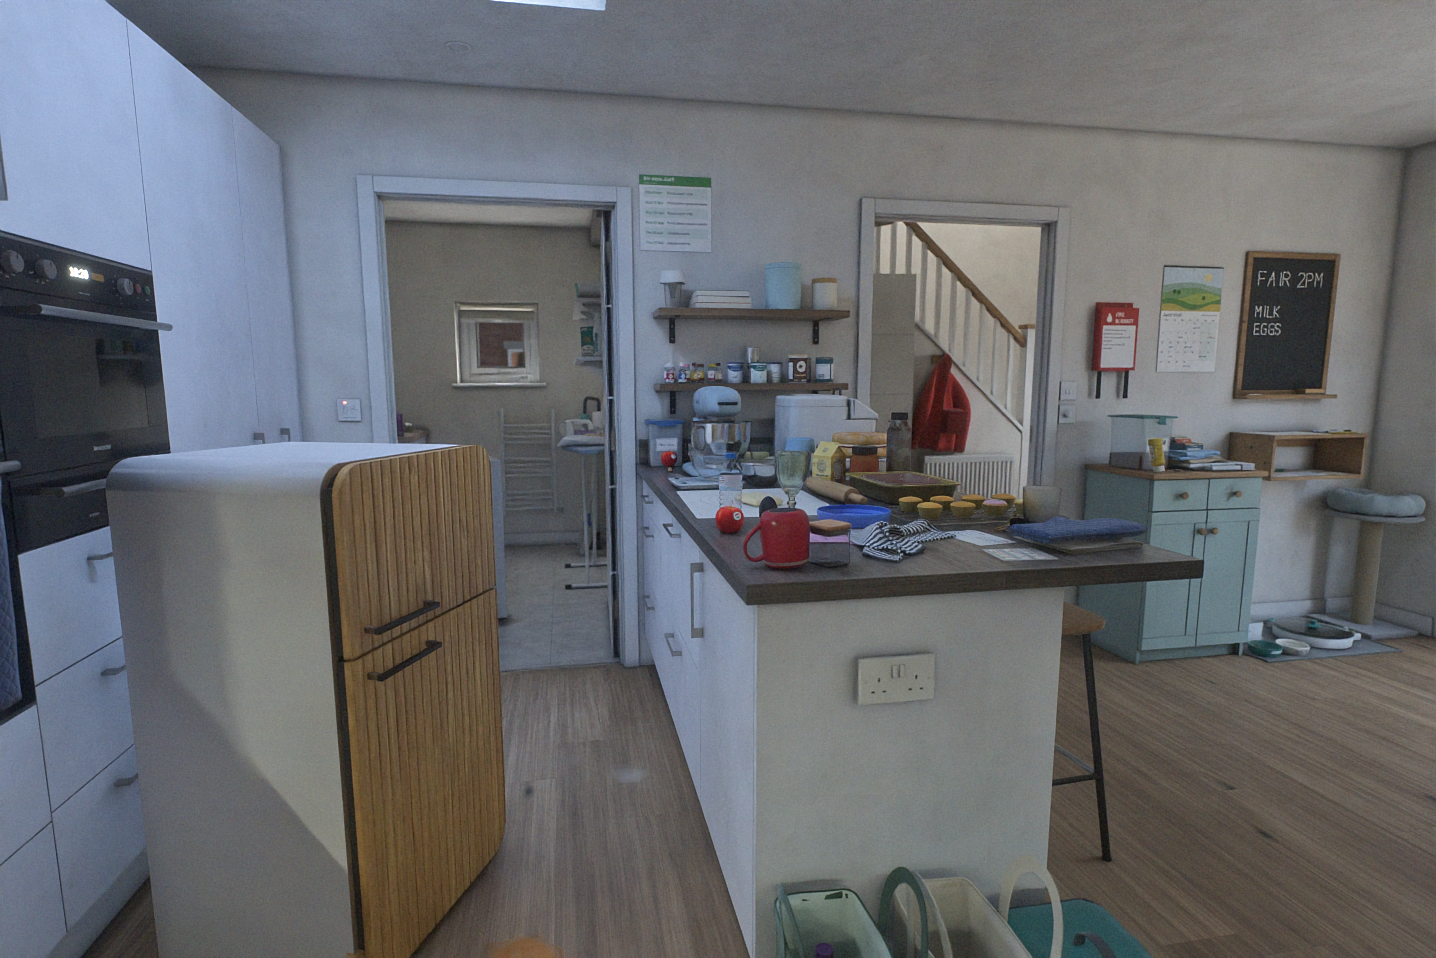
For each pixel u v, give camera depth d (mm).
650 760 2538
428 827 1694
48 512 1511
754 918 1418
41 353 1554
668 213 3145
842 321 3353
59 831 1518
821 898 1377
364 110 2883
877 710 1403
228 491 1446
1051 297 3528
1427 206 3707
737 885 1561
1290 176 3682
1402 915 1793
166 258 1997
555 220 5396
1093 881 1918
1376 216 3806
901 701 1380
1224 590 3397
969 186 3380
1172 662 3408
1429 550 3742
